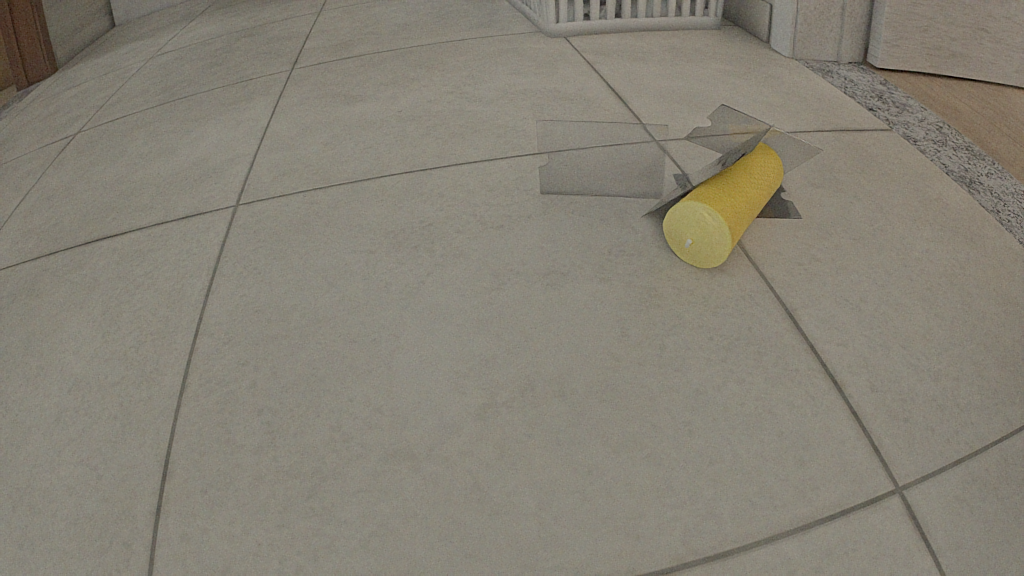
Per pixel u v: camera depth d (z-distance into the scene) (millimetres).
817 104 735
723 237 447
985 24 799
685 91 758
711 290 460
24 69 1364
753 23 958
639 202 555
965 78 897
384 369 417
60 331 466
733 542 304
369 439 373
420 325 448
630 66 832
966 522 284
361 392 402
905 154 632
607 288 468
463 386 402
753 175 488
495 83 797
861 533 295
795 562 289
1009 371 367
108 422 384
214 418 387
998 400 349
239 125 774
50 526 311
